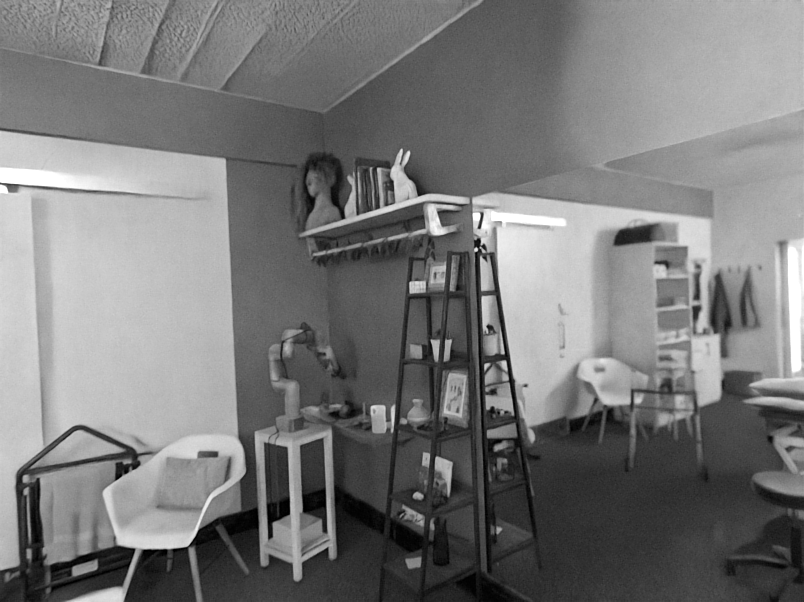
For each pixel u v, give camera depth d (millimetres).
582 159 1959
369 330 3288
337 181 3558
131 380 2995
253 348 3424
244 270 3397
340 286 3583
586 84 1932
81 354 2851
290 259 3589
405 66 2859
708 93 1585
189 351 3186
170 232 3132
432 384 2703
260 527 2859
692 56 1619
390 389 3116
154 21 2438
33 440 2661
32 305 2667
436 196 2358
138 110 2980
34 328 2670
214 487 2715
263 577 2777
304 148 3594
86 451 2859
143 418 3029
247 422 3393
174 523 2537
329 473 2894
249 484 3395
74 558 2559
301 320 3631
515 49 2208
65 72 2773
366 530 3291
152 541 2372
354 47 2765
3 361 2593
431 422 2597
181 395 3155
